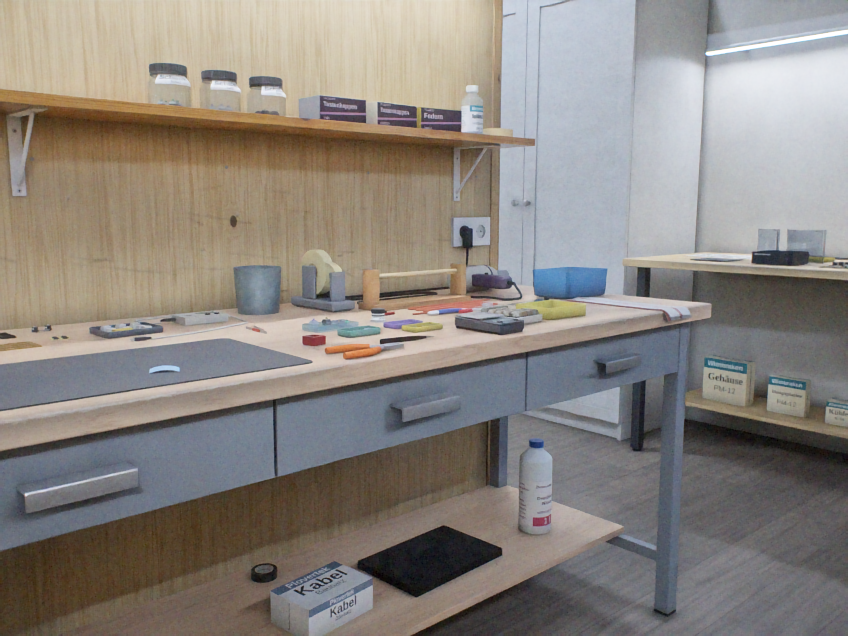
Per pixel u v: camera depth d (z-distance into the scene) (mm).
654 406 3654
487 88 2302
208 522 1838
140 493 1019
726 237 3635
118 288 1638
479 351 1371
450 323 1581
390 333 1456
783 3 3360
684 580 2200
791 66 3357
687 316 1808
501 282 2036
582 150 3482
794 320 3444
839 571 2264
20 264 1509
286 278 1909
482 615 2006
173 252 1710
